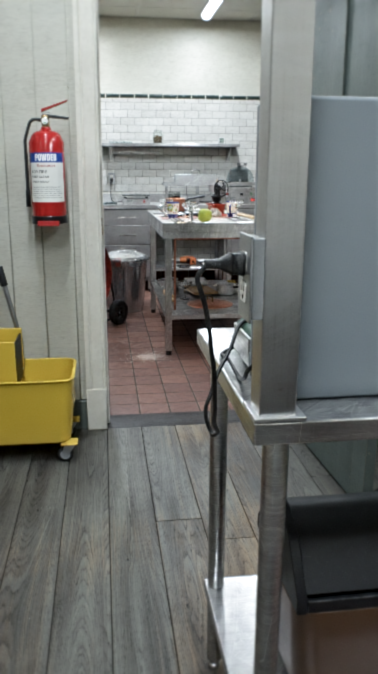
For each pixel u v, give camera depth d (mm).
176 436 2977
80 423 3053
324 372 947
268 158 784
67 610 1783
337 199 881
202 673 1556
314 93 2614
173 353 4347
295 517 1188
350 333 936
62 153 2605
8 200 2748
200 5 5992
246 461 2720
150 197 6900
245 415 921
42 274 2849
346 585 1127
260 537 960
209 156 6913
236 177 6861
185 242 7125
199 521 2249
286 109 771
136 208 6322
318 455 2708
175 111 6746
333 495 1284
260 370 857
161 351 4390
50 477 2571
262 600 980
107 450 2836
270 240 811
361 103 851
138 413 3259
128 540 2130
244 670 1250
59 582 1907
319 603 1104
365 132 862
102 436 2974
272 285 826
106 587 1885
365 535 1165
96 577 1932
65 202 2667
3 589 1872
